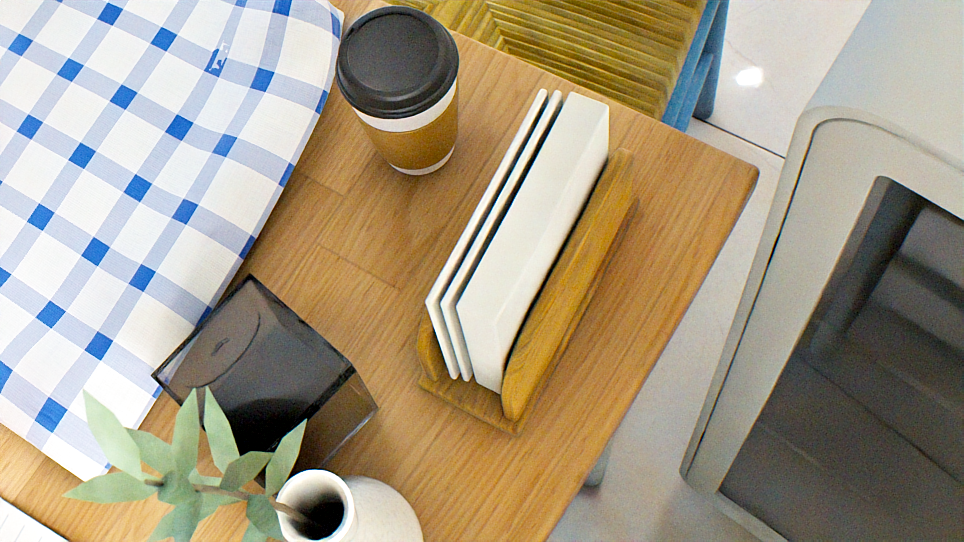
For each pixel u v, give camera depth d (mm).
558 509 557
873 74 464
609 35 957
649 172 610
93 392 668
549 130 527
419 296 639
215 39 754
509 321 508
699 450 1018
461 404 593
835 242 557
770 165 1266
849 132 477
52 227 751
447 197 657
